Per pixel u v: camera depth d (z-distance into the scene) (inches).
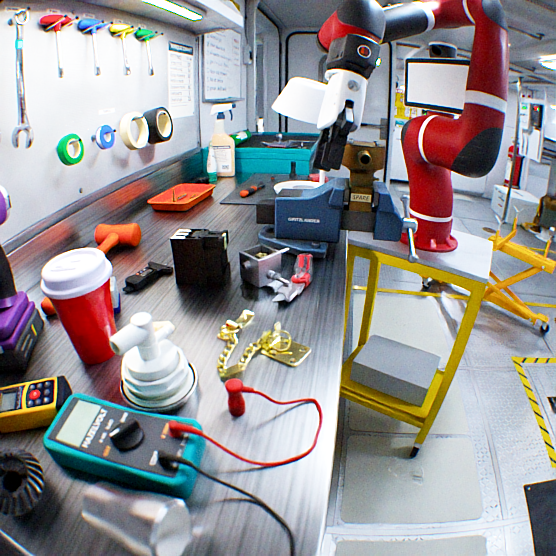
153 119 34.04
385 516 38.89
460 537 33.60
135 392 13.34
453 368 38.12
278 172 54.90
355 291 92.00
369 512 39.76
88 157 28.56
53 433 10.53
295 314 20.54
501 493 38.37
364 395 49.19
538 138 129.03
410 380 45.97
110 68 28.12
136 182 37.15
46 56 18.53
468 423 52.16
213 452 12.25
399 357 50.35
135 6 25.66
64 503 9.13
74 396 12.45
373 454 48.77
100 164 29.85
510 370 62.55
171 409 13.63
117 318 19.83
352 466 47.06
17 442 11.01
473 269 33.53
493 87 22.66
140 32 28.77
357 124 19.98
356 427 53.80
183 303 21.44
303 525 9.58
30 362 15.68
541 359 64.29
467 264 34.54
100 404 12.22
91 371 15.69
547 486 36.64
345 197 25.49
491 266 106.59
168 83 39.28
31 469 8.86
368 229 27.63
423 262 35.55
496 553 29.58
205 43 47.85
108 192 33.10
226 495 10.59
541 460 41.67
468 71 24.39
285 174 53.62
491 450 46.10
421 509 39.05
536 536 29.51
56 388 12.84
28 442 11.18
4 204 14.56
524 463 42.19
